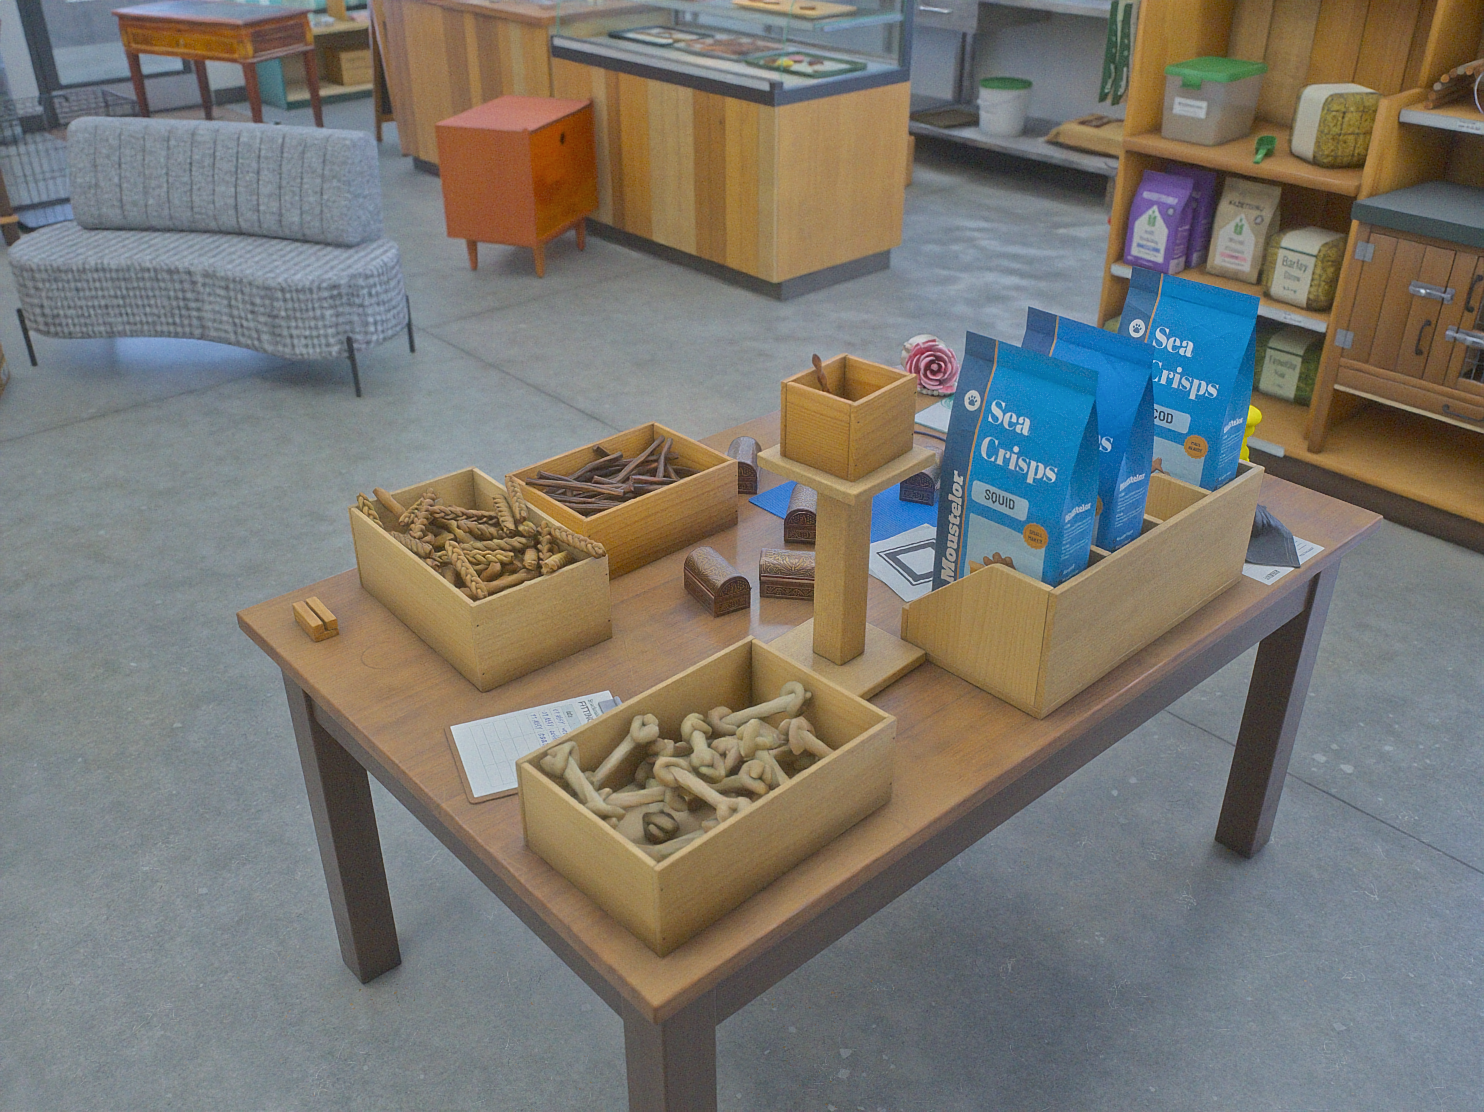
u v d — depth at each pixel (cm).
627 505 199.2
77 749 281.5
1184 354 185.2
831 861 149.9
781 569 196.1
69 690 299.8
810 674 160.6
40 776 273.8
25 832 259.2
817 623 179.7
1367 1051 213.9
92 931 236.8
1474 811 263.6
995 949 232.8
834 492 160.3
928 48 747.0
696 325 500.1
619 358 471.6
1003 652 172.8
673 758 148.0
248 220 454.1
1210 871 249.3
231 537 360.4
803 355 473.7
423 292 533.1
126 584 339.4
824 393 158.7
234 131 451.5
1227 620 192.9
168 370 462.9
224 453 405.5
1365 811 263.7
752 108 490.9
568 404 436.9
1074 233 600.7
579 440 413.0
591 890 143.9
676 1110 148.7
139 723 289.2
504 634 176.1
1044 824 260.6
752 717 160.5
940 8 647.0
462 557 181.0
